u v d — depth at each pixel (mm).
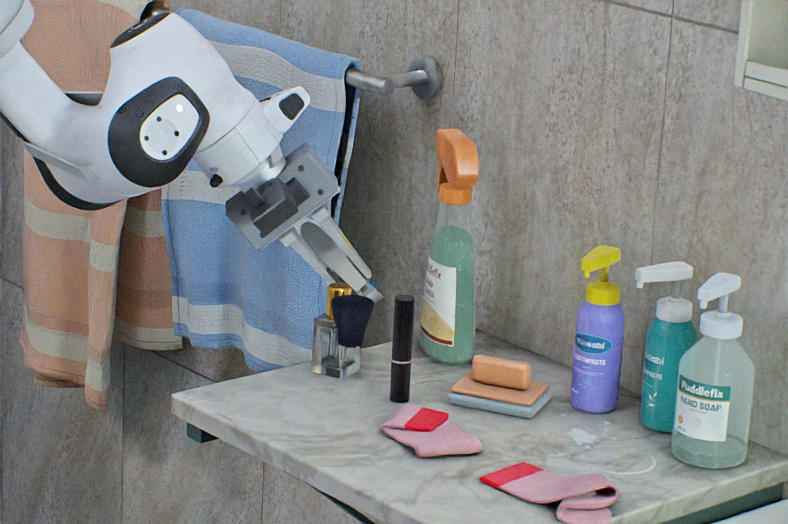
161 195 2905
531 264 2501
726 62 2248
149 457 3124
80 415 3238
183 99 2268
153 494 3131
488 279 2556
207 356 2984
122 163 2242
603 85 2377
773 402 2273
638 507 2126
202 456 3029
